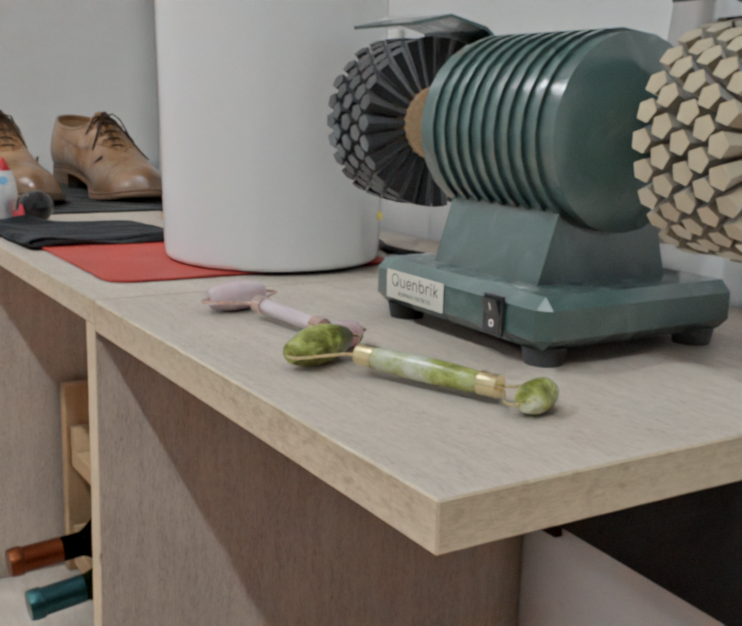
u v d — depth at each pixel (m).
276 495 0.819
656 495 0.435
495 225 0.623
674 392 0.520
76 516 1.197
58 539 1.129
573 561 0.917
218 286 0.676
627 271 0.617
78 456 1.155
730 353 0.605
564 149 0.554
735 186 0.482
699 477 0.447
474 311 0.592
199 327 0.636
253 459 0.802
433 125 0.639
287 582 0.841
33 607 1.025
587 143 0.553
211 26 0.782
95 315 0.710
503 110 0.586
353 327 0.585
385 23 0.726
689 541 0.524
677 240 0.513
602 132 0.553
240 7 0.772
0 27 1.538
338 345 0.550
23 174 1.195
